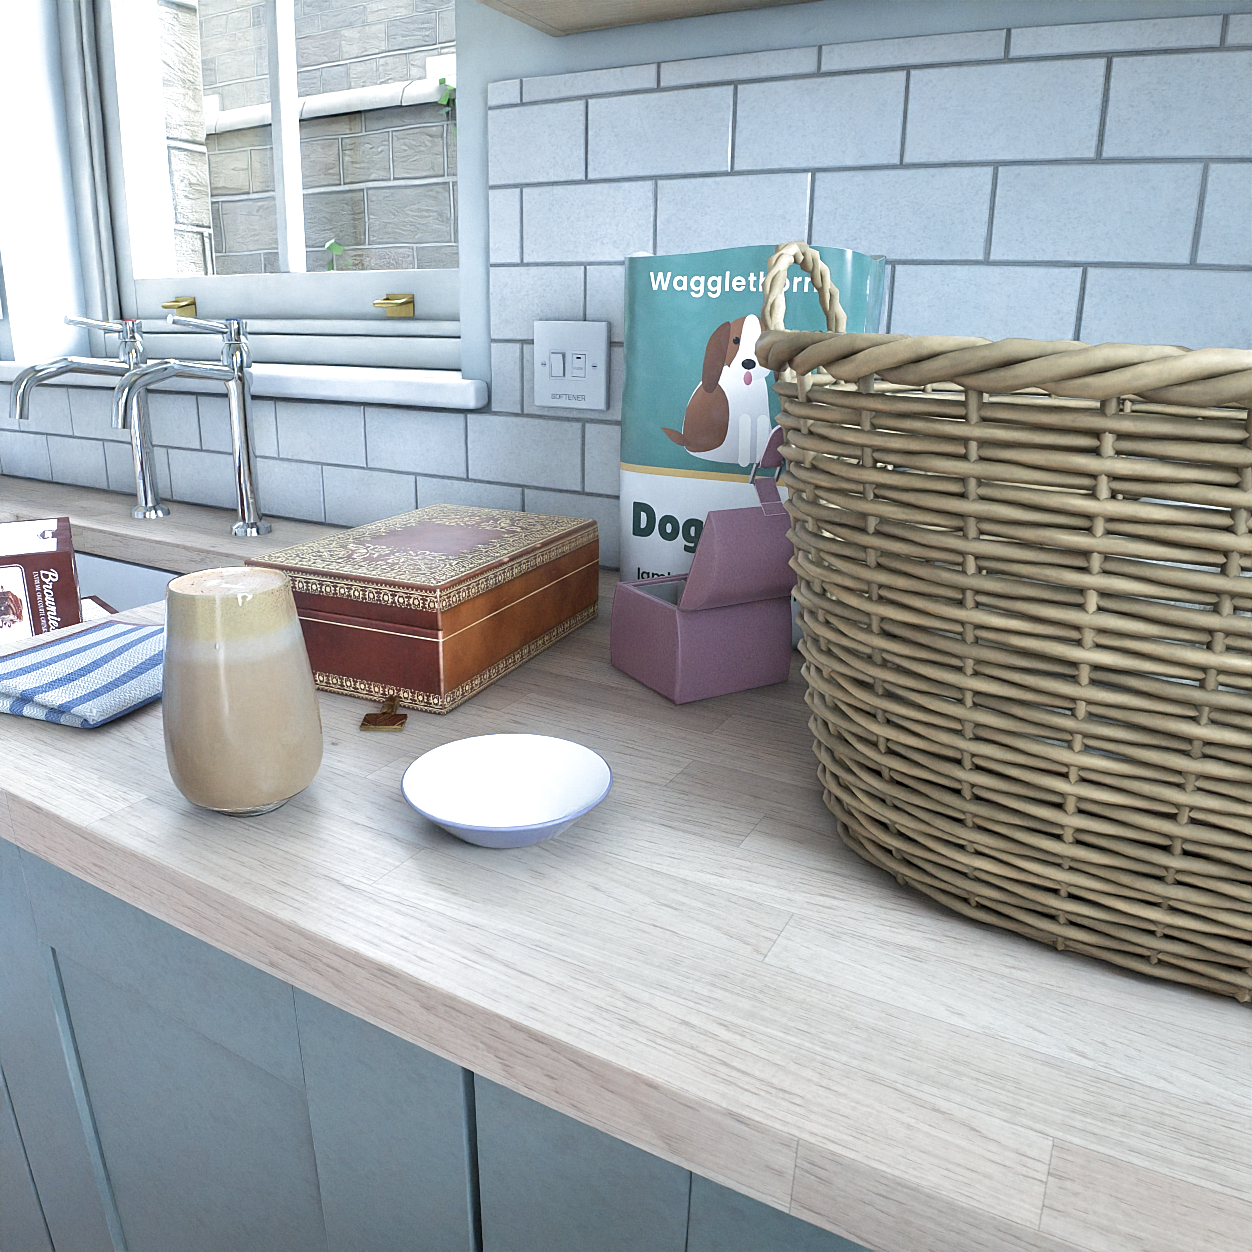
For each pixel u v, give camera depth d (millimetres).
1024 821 375
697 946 397
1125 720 339
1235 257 669
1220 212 666
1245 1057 334
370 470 1129
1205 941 354
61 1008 632
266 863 449
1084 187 705
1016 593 344
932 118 743
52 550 917
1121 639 330
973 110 727
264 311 1375
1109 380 297
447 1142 447
